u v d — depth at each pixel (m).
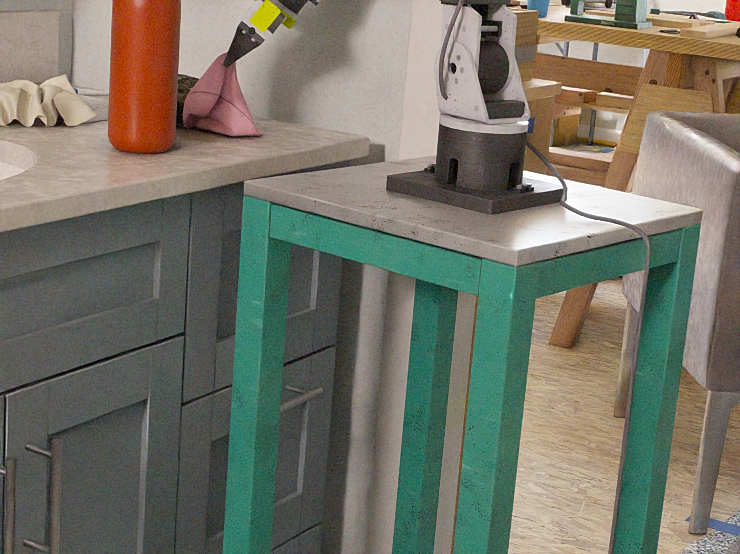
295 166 1.762
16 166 1.669
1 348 1.423
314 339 1.907
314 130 1.910
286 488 1.935
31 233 1.427
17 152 1.663
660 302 1.671
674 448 3.405
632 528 1.737
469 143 1.585
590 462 3.280
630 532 1.739
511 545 2.830
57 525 1.476
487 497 1.467
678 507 3.072
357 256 1.534
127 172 1.557
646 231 1.579
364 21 1.929
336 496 2.082
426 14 1.866
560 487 3.127
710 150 2.927
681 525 2.984
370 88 1.942
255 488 1.687
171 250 1.618
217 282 1.702
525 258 1.415
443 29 1.613
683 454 3.372
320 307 1.904
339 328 2.031
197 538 1.768
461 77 1.594
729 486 3.206
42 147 1.655
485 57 1.596
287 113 2.014
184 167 1.607
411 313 1.952
